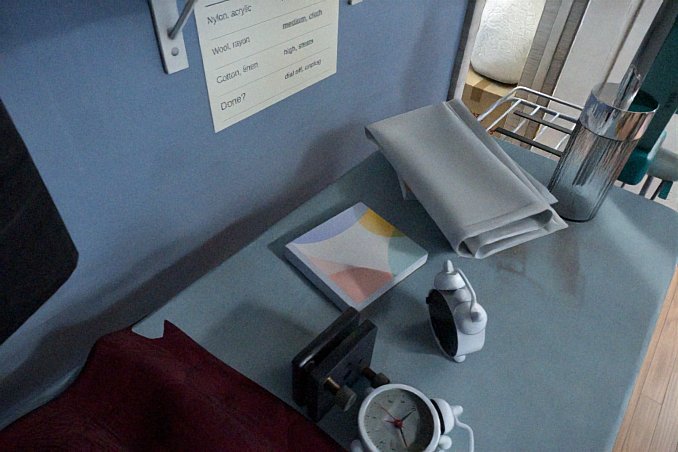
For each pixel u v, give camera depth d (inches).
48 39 12.46
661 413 50.38
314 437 13.30
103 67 13.99
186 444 12.07
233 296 16.91
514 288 17.78
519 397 14.51
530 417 14.06
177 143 17.56
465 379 14.89
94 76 13.90
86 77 13.73
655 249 19.71
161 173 17.63
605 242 19.89
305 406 14.00
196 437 12.11
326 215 20.38
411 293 17.37
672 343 57.11
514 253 19.16
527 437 13.61
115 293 18.63
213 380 14.38
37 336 16.64
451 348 14.75
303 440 13.22
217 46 16.89
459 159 19.38
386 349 15.57
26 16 11.82
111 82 14.40
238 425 12.87
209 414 12.69
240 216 22.75
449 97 36.48
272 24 18.50
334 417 13.79
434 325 15.81
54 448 11.49
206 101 17.72
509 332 16.28
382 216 20.49
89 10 12.93
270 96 20.38
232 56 17.66
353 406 14.07
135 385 13.75
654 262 19.13
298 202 26.40
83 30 13.05
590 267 18.77
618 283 18.20
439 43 31.13
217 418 12.67
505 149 24.90
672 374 53.95
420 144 20.60
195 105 17.39
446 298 14.33
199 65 16.70
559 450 13.37
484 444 13.40
